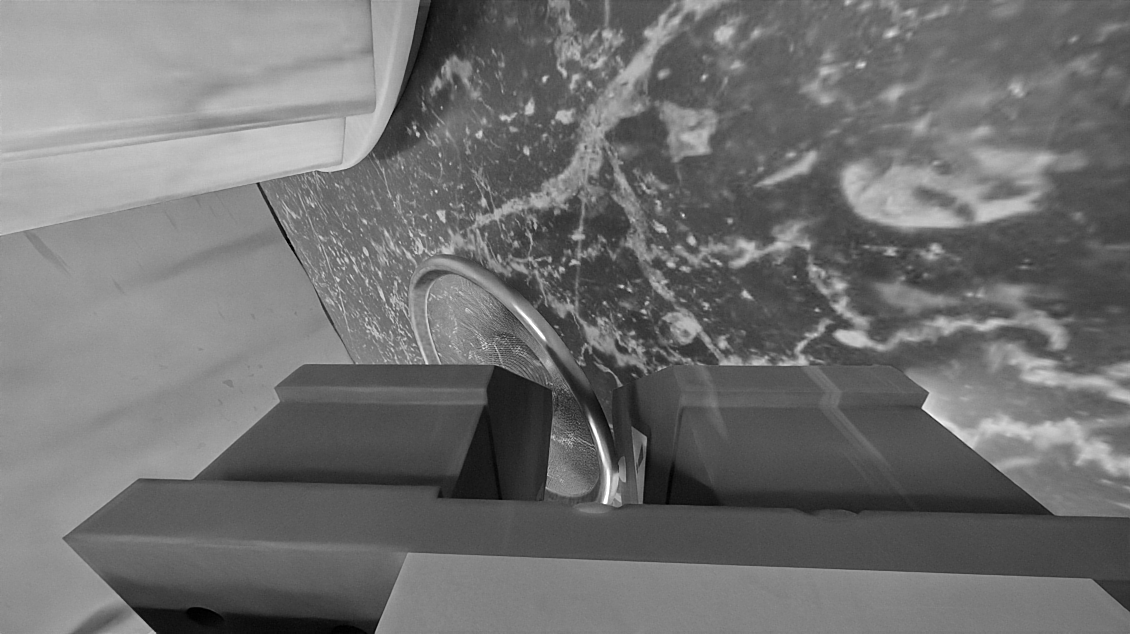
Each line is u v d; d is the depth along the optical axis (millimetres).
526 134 113
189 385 428
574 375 98
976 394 67
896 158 60
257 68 101
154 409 409
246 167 146
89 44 78
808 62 62
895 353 73
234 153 137
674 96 79
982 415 68
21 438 351
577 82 93
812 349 84
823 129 65
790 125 68
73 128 86
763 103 69
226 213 423
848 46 58
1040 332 58
